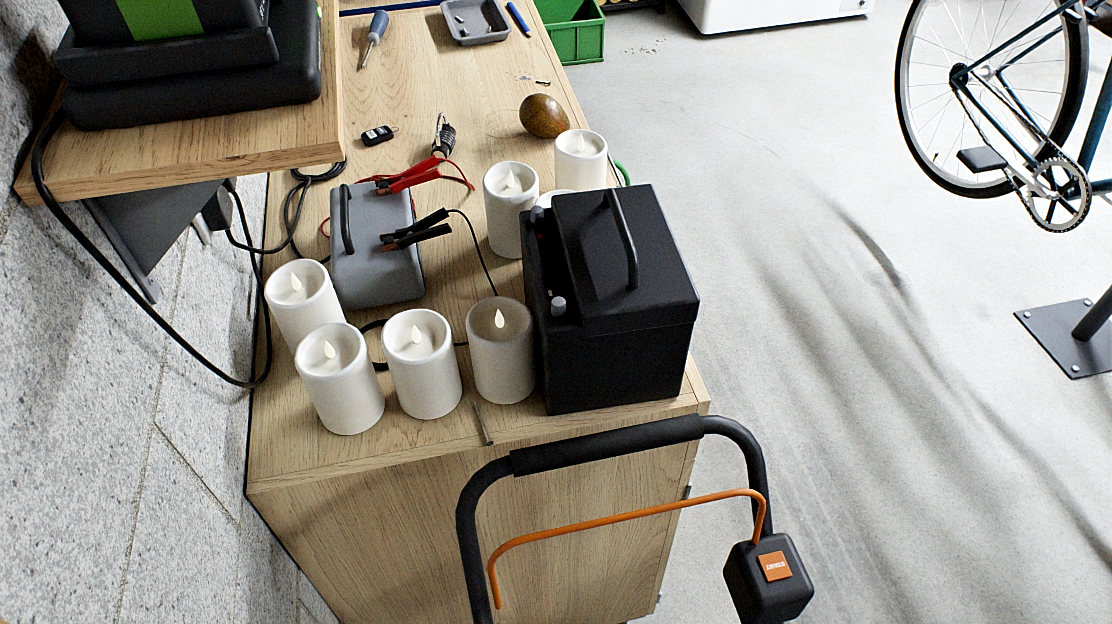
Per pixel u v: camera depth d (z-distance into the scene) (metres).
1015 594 1.610
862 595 1.615
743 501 1.772
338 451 0.861
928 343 2.096
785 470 1.828
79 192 0.490
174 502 0.641
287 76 0.516
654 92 3.025
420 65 1.464
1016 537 1.699
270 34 0.505
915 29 2.145
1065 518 1.729
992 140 2.757
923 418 1.924
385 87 1.410
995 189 1.927
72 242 0.546
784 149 2.741
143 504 0.584
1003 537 1.700
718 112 2.917
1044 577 1.635
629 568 1.279
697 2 3.252
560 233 0.840
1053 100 2.934
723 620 1.584
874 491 1.784
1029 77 3.054
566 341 0.777
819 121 2.862
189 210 0.611
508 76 1.430
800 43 3.281
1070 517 1.730
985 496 1.770
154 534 0.593
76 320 0.531
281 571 0.919
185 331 0.736
